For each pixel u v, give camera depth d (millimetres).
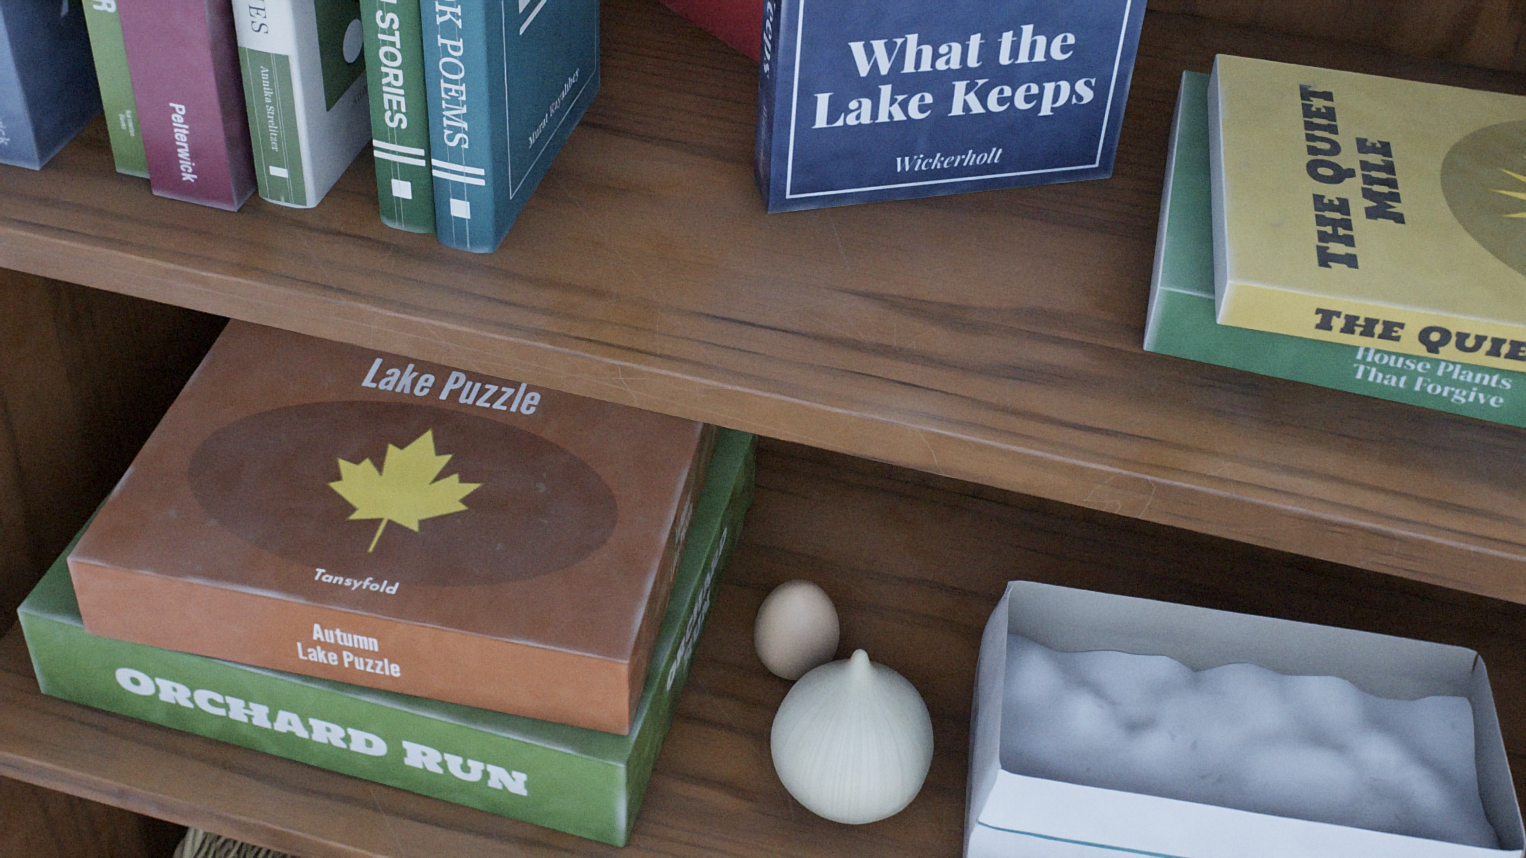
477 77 560
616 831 765
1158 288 564
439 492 791
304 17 581
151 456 799
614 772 741
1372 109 625
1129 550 934
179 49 576
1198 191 608
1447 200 581
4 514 827
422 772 777
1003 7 601
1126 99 639
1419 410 564
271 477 793
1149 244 628
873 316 586
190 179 608
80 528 897
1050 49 617
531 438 823
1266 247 554
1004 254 618
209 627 757
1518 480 540
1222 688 822
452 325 570
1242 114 617
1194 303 564
